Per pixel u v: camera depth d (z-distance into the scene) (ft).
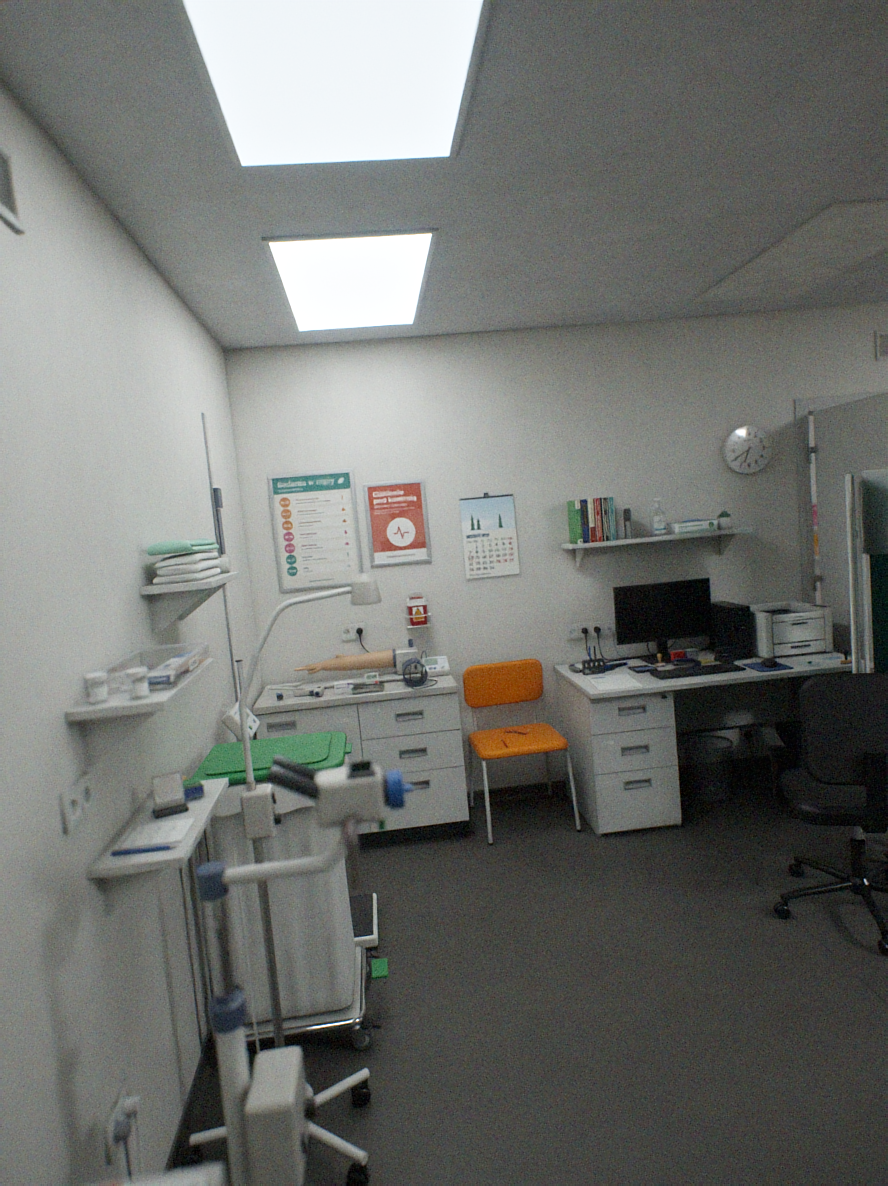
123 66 5.256
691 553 14.266
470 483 13.753
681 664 13.152
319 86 5.616
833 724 8.698
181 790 6.301
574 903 10.328
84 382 6.226
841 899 9.870
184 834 5.730
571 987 8.541
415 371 13.487
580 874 11.124
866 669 11.872
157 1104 6.303
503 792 14.305
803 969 8.515
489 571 13.887
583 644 14.217
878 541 11.247
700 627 13.734
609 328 13.754
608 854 11.678
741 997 8.133
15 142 5.390
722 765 13.877
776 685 14.327
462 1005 8.399
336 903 7.774
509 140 6.738
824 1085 6.872
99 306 6.808
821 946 8.908
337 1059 7.740
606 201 8.277
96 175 6.718
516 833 12.737
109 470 6.610
